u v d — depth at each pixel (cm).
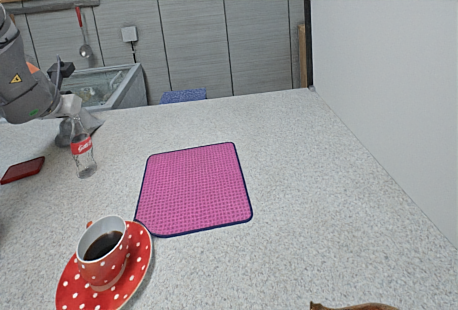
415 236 49.5
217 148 77.5
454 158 44.6
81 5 161.6
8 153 87.7
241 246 50.3
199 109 100.8
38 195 68.6
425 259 46.1
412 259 46.2
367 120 68.8
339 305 41.3
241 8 168.6
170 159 75.1
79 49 159.8
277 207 57.2
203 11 168.0
